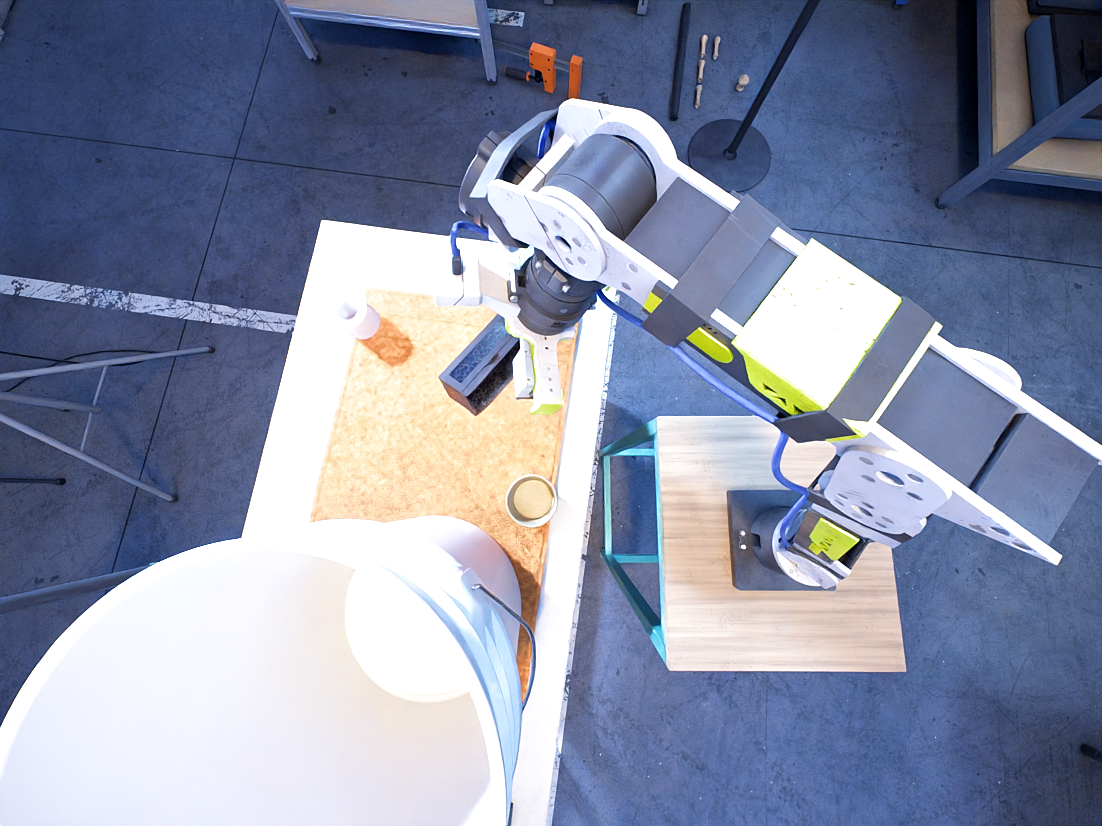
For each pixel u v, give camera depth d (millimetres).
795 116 1671
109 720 284
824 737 1321
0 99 1723
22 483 1474
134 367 1536
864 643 572
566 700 1345
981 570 1394
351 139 1676
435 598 269
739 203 201
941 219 1594
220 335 1552
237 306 1569
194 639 339
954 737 1317
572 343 645
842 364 189
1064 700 1330
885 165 1633
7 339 1558
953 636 1363
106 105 1713
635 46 1730
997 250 1572
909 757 1310
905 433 187
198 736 348
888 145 1646
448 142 1669
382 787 417
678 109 1653
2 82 1736
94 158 1675
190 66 1738
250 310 1566
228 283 1584
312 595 499
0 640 1392
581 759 1319
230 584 341
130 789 293
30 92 1727
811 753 1314
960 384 190
